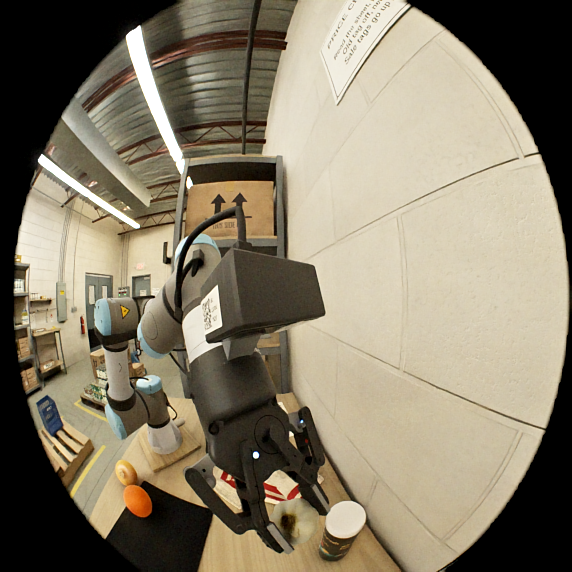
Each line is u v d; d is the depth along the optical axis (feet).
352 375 1.126
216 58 2.754
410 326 0.650
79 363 5.860
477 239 0.310
